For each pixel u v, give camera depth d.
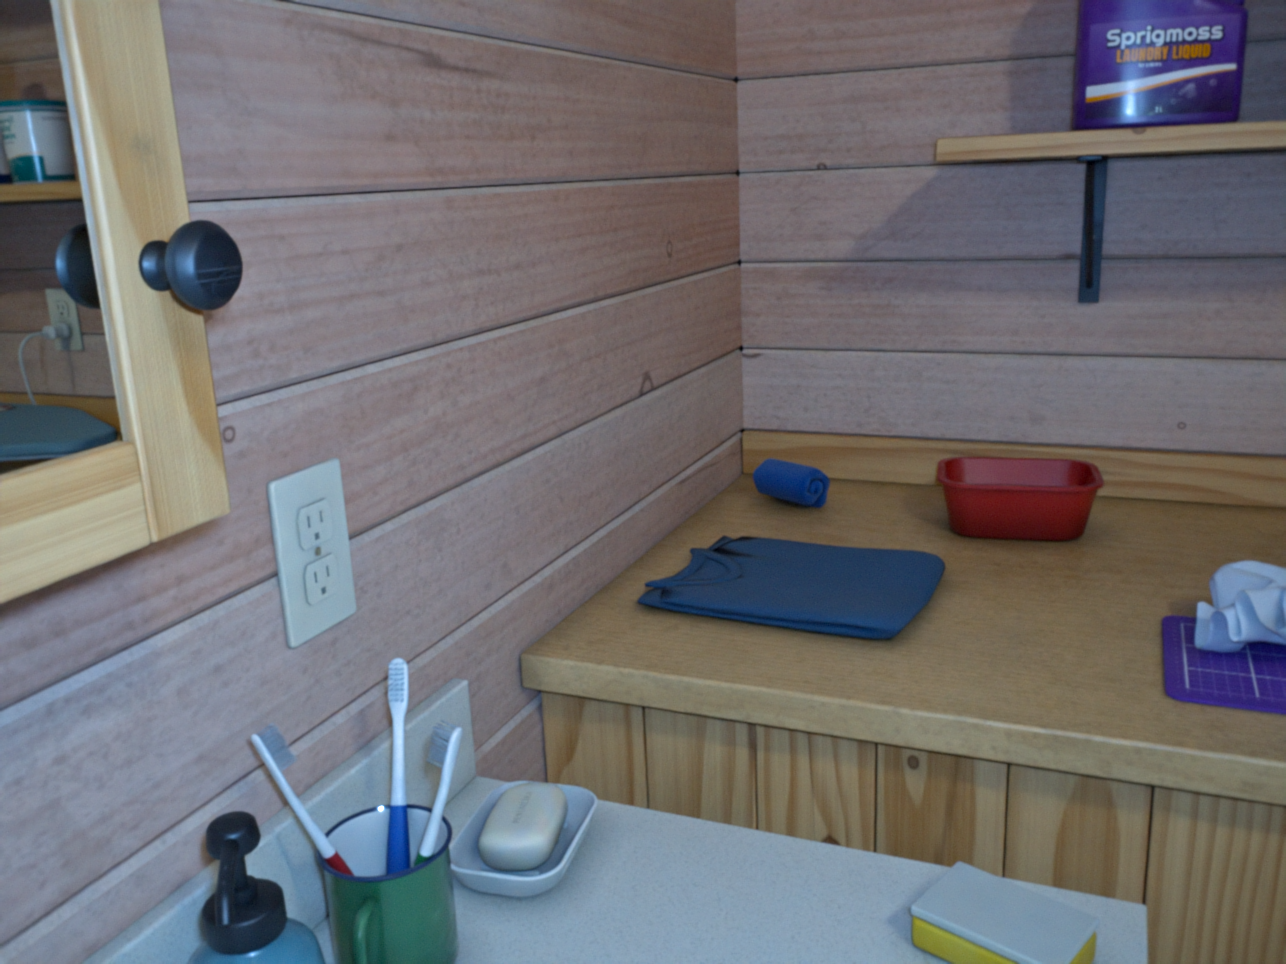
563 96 1.059
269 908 0.579
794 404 1.591
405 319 0.851
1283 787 0.806
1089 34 1.196
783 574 1.184
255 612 0.721
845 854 0.828
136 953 0.626
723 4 1.440
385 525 0.850
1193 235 1.343
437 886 0.697
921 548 1.279
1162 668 0.957
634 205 1.225
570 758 1.092
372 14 0.798
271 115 0.706
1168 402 1.401
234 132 0.678
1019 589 1.145
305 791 0.772
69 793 0.599
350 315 0.790
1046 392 1.454
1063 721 0.874
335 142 0.763
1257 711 0.877
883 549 1.216
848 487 1.533
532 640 1.072
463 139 0.907
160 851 0.661
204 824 0.692
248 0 0.684
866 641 1.036
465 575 0.953
